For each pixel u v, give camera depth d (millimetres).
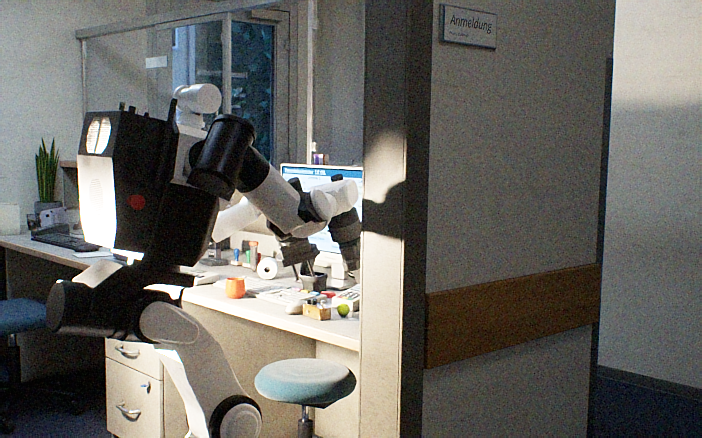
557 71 2164
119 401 3117
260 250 3525
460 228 1945
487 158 1991
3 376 4163
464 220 1953
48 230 3998
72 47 4609
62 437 3342
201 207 1757
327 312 2290
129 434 3075
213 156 1602
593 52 2279
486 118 1973
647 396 4000
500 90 2001
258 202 1726
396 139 1793
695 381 3953
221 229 2136
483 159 1981
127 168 1664
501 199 2047
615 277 4227
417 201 1811
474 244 1989
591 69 2280
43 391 3607
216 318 3019
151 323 1746
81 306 1677
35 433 3382
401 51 1763
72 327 1680
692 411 3787
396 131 1791
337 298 2443
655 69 3991
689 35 3856
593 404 2471
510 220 2083
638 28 4040
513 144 2060
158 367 2875
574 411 2400
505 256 2083
